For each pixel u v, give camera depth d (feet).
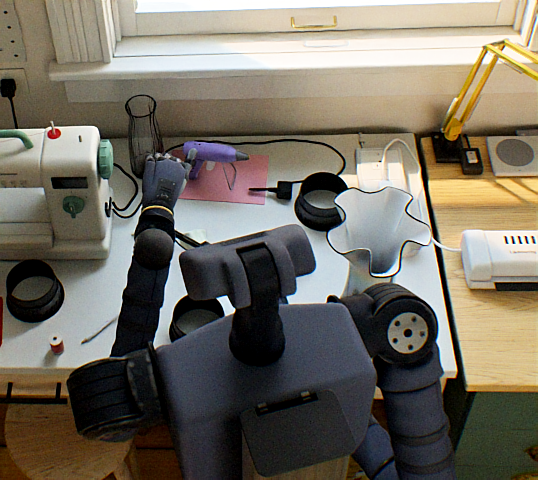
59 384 6.526
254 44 7.020
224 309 6.492
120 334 5.733
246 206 7.040
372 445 5.325
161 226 5.771
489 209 6.889
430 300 6.396
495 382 6.030
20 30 6.938
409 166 7.147
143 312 5.664
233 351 4.580
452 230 6.801
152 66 6.966
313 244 6.770
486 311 6.360
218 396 4.442
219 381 4.491
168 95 7.259
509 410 6.330
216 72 6.905
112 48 7.018
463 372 6.118
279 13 6.946
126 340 5.705
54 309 6.603
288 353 4.553
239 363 4.542
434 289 6.447
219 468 4.739
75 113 7.553
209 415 4.388
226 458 4.674
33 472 6.918
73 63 7.061
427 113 7.330
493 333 6.251
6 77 7.271
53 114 7.576
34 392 6.668
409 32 6.957
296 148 7.358
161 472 8.337
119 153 7.486
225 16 6.996
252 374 4.499
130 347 5.701
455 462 6.954
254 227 6.911
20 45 6.947
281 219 6.936
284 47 6.971
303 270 4.173
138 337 5.687
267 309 4.194
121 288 6.675
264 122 7.506
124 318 5.708
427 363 4.794
